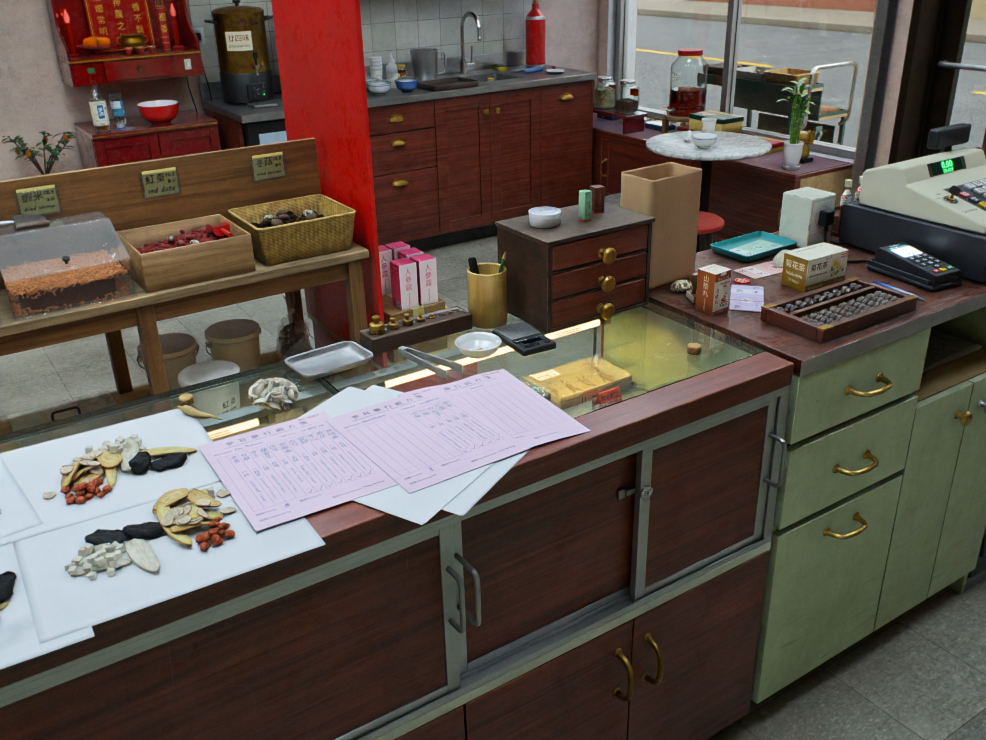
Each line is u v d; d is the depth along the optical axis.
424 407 1.598
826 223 2.306
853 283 2.040
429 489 1.366
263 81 4.804
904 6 4.444
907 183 2.199
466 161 5.364
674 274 2.136
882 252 2.162
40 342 2.767
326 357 1.804
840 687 2.291
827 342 1.825
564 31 6.112
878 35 4.498
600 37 6.257
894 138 4.660
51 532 1.292
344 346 1.836
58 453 1.492
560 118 5.619
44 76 4.535
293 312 3.691
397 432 1.521
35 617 1.131
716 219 4.354
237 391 3.275
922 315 1.941
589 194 1.894
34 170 4.652
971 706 2.227
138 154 4.535
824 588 2.111
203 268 2.952
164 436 1.535
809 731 2.168
